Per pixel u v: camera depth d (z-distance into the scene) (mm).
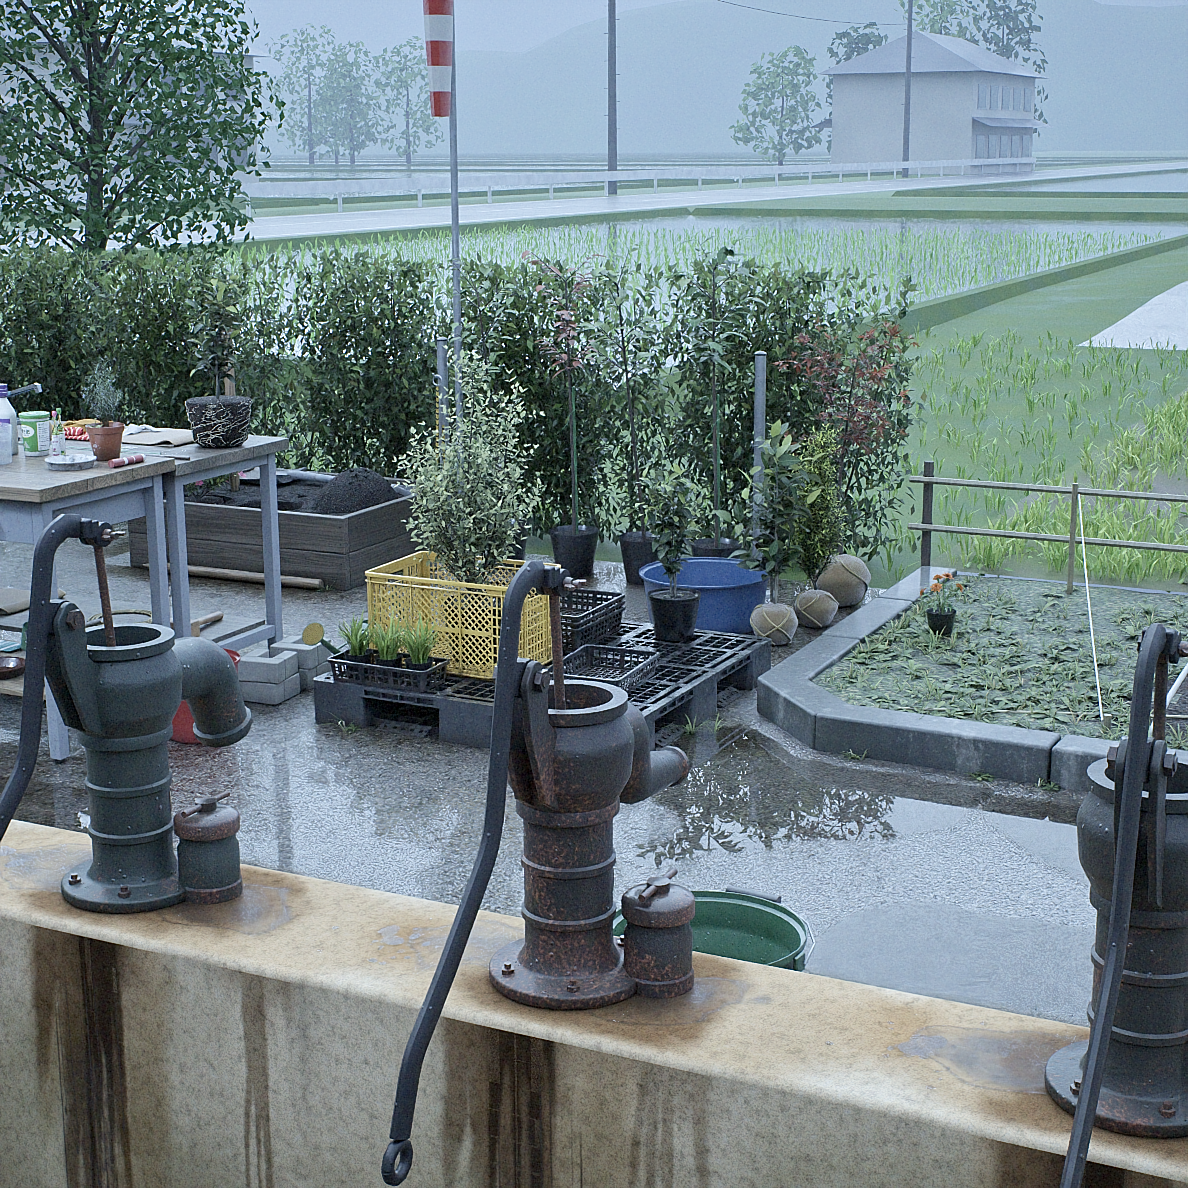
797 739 5714
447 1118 2397
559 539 7835
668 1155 2260
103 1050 2643
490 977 2425
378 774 5419
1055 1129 2062
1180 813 1986
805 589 7640
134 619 6440
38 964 2665
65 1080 2689
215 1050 2550
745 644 6280
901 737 5472
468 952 2524
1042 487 7287
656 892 2385
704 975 2450
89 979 2626
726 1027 2305
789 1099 2171
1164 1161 1996
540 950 2396
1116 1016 2078
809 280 7792
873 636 6476
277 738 5754
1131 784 1890
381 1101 2440
